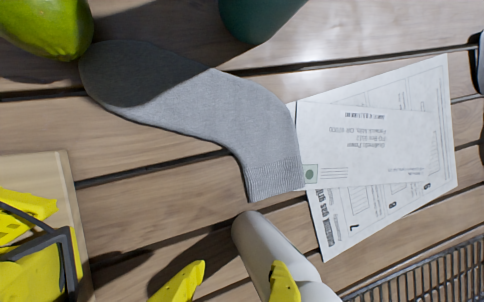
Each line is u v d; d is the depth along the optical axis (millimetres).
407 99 275
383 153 269
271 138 212
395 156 277
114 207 178
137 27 169
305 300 105
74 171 166
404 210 297
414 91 277
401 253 308
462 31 296
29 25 113
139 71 168
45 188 150
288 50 215
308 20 219
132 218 183
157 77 172
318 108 229
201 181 200
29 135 155
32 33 116
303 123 225
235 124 198
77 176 167
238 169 211
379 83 256
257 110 204
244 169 208
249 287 230
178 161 880
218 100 191
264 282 129
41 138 157
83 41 134
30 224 135
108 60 160
